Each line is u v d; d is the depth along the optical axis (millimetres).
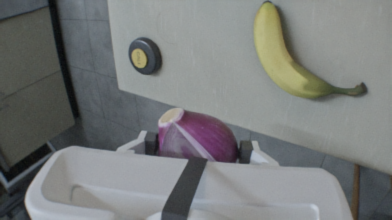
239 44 315
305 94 266
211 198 135
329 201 135
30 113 1684
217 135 195
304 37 266
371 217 1113
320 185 149
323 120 301
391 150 263
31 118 1703
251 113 355
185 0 322
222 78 353
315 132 315
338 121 290
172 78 401
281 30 260
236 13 296
